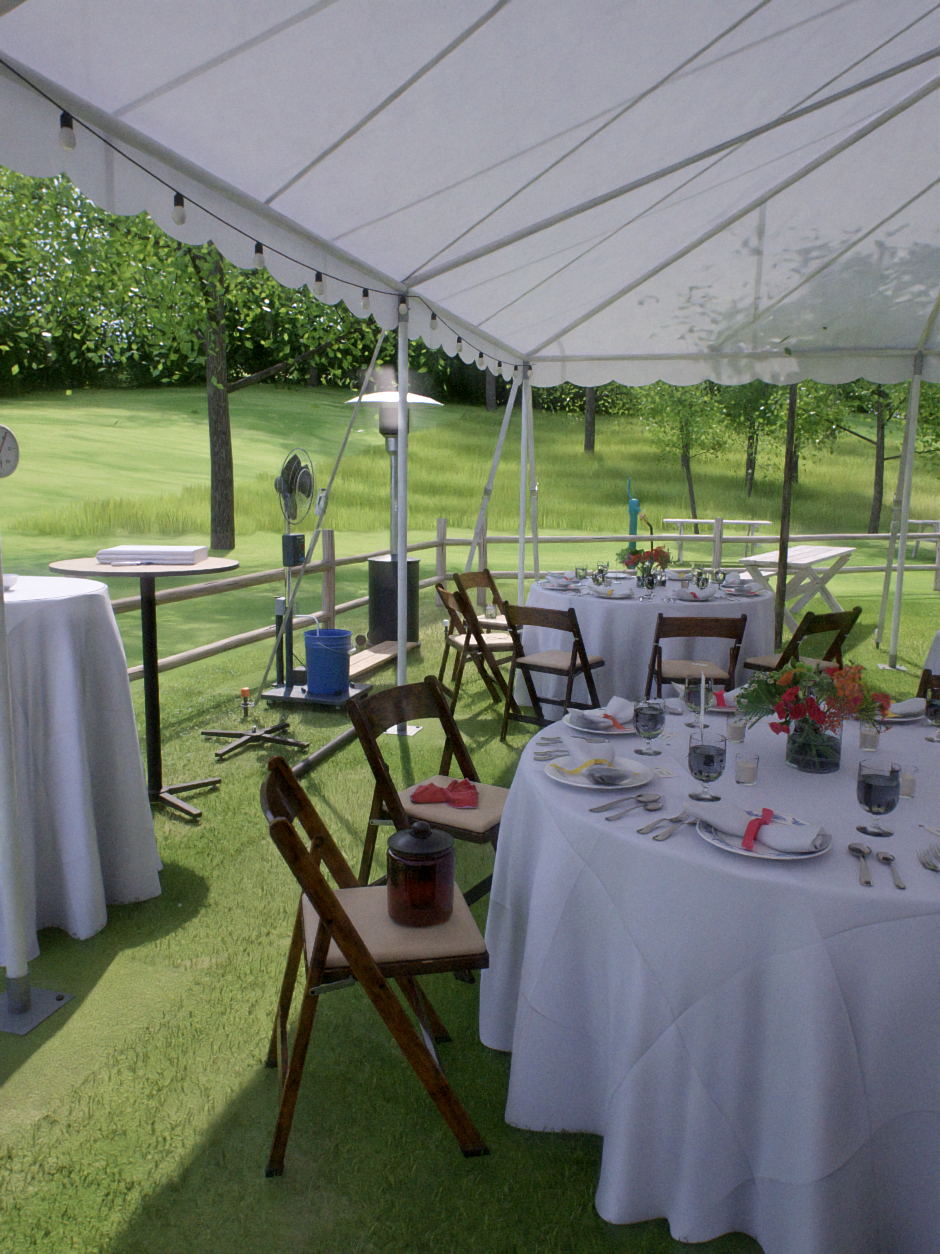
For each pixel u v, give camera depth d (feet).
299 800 7.505
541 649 19.336
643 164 14.801
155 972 9.169
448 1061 7.846
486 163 12.910
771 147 15.894
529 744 8.206
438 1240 6.006
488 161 12.866
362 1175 6.554
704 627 15.806
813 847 5.620
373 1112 7.203
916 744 8.387
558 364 26.187
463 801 9.432
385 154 11.662
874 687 22.308
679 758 7.853
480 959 6.688
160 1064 7.746
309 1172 6.574
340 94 9.977
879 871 5.628
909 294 21.417
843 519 82.703
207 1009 8.547
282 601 21.235
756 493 91.934
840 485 101.073
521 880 7.653
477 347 21.958
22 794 9.293
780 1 11.190
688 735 8.565
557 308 22.216
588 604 18.239
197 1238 5.992
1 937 9.256
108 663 10.199
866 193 18.175
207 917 10.320
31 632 9.328
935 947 5.275
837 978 5.375
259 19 8.361
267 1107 7.241
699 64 12.126
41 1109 7.178
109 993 8.787
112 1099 7.305
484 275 17.883
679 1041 5.904
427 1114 7.191
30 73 7.872
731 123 14.262
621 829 6.238
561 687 18.729
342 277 14.544
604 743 7.592
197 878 11.307
